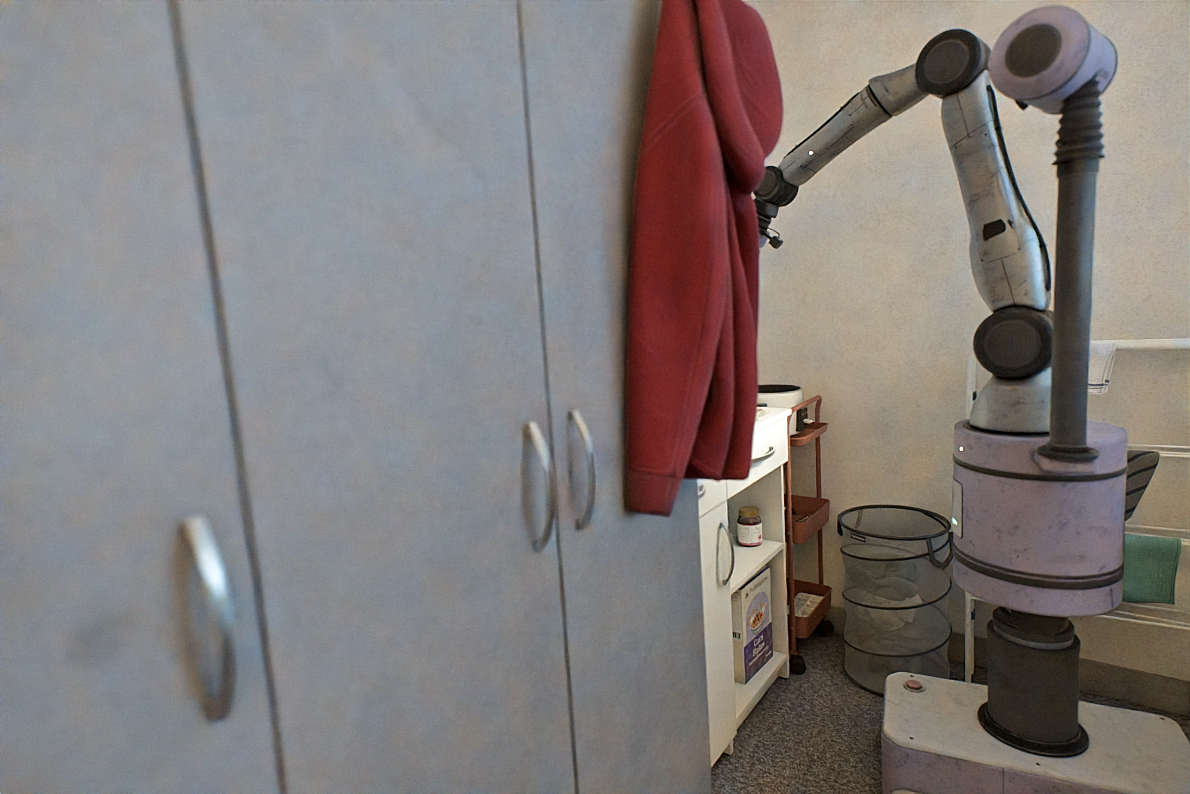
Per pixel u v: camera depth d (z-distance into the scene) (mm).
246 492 570
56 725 472
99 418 485
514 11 807
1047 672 1426
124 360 496
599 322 963
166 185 515
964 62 1367
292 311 596
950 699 1638
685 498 1183
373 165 658
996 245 1380
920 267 2136
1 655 447
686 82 954
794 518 2397
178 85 520
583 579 950
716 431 1047
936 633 2195
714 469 1068
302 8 597
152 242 508
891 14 2082
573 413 906
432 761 740
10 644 451
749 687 2007
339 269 631
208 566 523
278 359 587
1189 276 1786
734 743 1902
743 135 967
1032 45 1089
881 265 2199
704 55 965
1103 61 1137
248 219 564
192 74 527
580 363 930
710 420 1053
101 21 481
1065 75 1079
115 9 487
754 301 1116
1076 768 1397
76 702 480
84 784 486
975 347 1417
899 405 2231
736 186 1053
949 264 2089
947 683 1701
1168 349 1830
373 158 657
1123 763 1405
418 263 704
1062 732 1443
